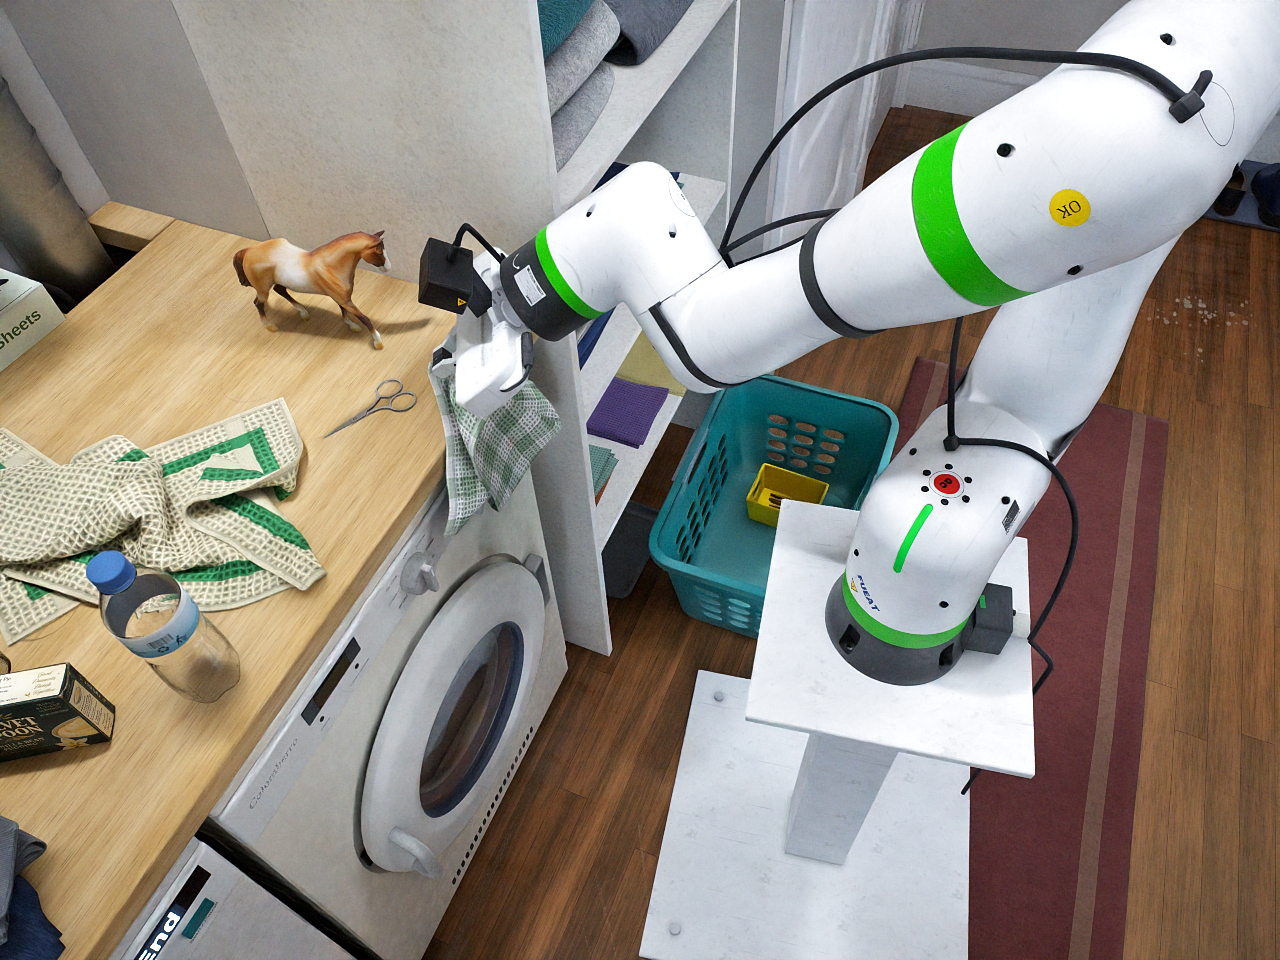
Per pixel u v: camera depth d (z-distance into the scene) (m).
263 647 0.877
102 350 1.141
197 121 1.139
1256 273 2.515
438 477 1.032
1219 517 2.020
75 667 0.870
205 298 1.196
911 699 0.975
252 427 1.048
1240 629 1.851
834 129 2.124
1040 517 2.029
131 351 1.138
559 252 0.881
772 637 1.026
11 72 1.159
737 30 1.453
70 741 0.808
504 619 1.290
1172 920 1.524
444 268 0.902
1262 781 1.662
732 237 1.774
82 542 0.917
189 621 0.756
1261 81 0.538
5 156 1.083
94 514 0.921
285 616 0.897
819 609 1.046
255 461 1.016
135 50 1.089
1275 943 1.499
